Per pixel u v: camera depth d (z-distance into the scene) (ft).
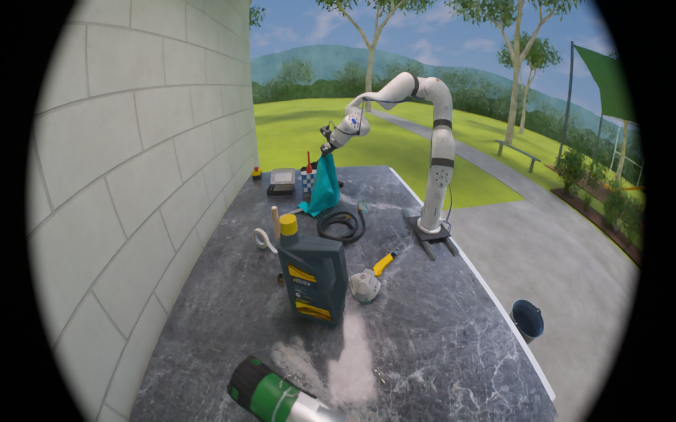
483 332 1.527
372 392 1.271
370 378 1.372
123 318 1.075
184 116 2.437
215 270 2.354
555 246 5.425
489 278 4.925
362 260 2.588
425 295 2.051
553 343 2.537
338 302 1.664
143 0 1.027
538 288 4.091
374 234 3.046
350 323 1.838
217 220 3.631
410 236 2.972
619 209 4.273
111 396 0.589
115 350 0.851
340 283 1.576
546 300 3.636
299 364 1.482
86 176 0.801
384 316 1.883
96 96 0.803
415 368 1.395
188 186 2.634
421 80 2.466
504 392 0.969
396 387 1.282
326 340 1.688
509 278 4.744
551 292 3.778
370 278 2.103
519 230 6.728
